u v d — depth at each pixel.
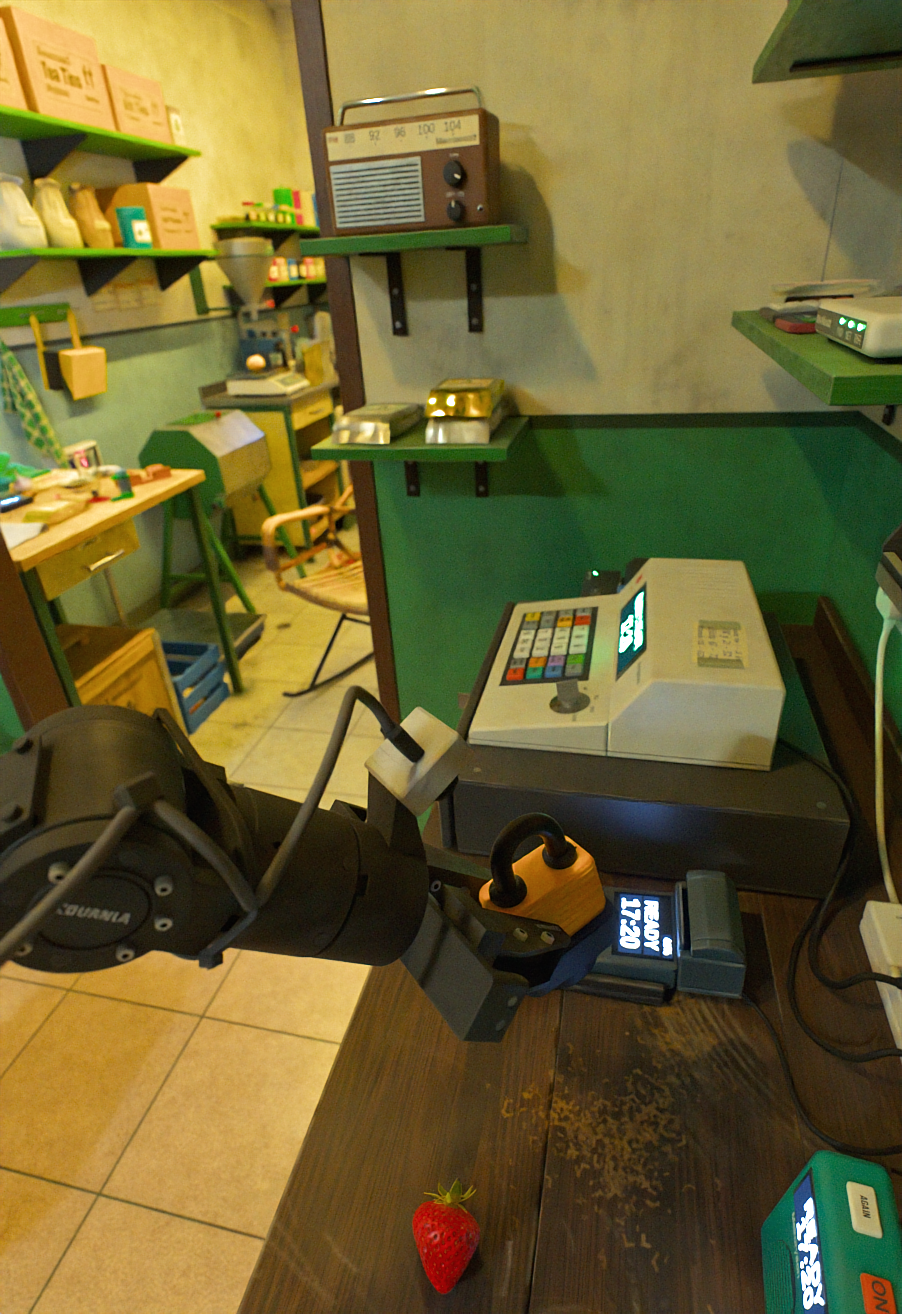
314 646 3.012
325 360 3.897
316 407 3.800
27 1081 1.417
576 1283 0.411
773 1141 0.471
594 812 0.648
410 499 1.212
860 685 0.869
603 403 1.068
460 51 0.904
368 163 0.891
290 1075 1.399
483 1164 0.468
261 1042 1.463
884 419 0.869
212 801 0.269
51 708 1.751
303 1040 1.462
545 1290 0.409
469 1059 0.530
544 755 0.691
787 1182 0.450
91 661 2.070
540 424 1.104
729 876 0.648
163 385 3.289
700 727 0.643
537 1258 0.422
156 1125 1.330
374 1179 0.464
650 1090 0.504
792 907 0.636
